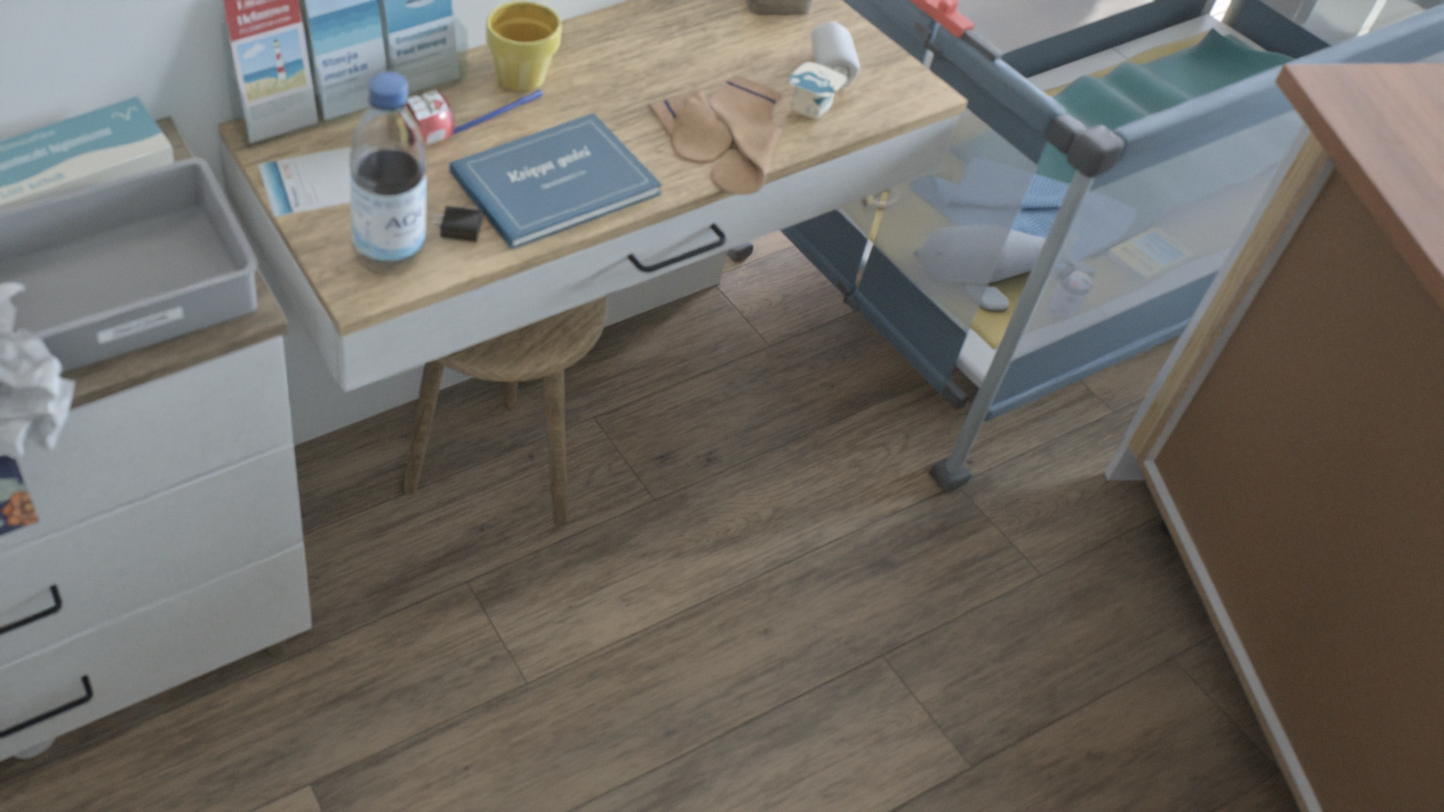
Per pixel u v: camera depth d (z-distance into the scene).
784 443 2.430
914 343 2.336
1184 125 1.888
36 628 1.749
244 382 1.618
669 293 2.655
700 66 1.967
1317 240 1.840
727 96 1.912
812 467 2.393
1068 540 2.281
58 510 1.619
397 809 1.976
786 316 2.646
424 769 2.018
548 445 2.197
